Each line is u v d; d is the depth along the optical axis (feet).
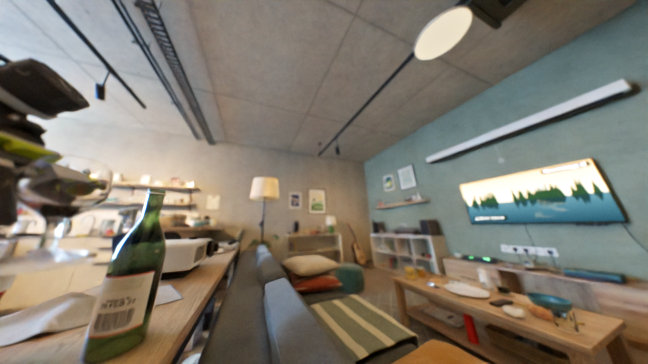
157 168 10.344
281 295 1.341
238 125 10.392
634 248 4.640
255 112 9.247
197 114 8.652
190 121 9.663
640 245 4.521
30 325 0.945
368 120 10.131
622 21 5.050
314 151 14.169
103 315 0.736
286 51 6.062
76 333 0.902
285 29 5.387
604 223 4.938
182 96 8.032
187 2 4.703
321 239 12.756
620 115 4.966
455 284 4.585
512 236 6.820
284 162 13.570
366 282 9.015
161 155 10.619
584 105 5.255
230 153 12.216
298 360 0.698
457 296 3.930
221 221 10.766
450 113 9.428
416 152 11.252
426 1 4.771
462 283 4.652
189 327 1.036
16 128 0.610
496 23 4.680
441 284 4.762
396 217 12.382
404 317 5.001
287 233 11.560
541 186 6.083
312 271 4.184
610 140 5.077
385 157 13.937
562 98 5.950
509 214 6.784
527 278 6.326
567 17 5.205
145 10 4.510
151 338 0.849
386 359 2.159
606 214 4.925
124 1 4.659
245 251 4.803
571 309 3.035
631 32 4.912
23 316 1.006
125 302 0.773
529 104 6.672
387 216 13.215
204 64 6.489
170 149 10.897
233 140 12.160
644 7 4.769
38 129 0.649
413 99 8.494
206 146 11.755
